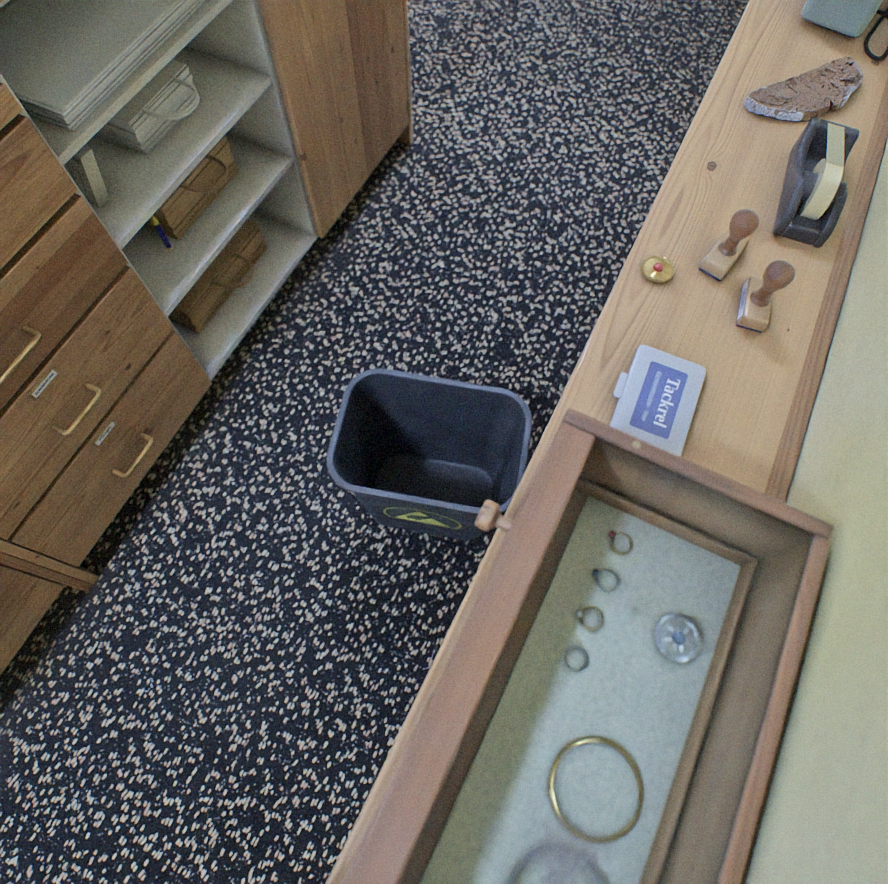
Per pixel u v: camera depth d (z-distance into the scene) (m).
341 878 0.481
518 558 0.456
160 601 1.456
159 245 1.398
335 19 1.383
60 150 0.948
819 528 0.466
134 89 1.014
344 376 1.696
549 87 2.159
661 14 2.327
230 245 1.624
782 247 0.729
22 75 0.973
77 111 0.956
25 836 1.265
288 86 1.336
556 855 0.384
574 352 1.730
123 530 1.523
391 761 0.513
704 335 0.680
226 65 1.318
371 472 1.515
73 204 0.977
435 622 1.441
